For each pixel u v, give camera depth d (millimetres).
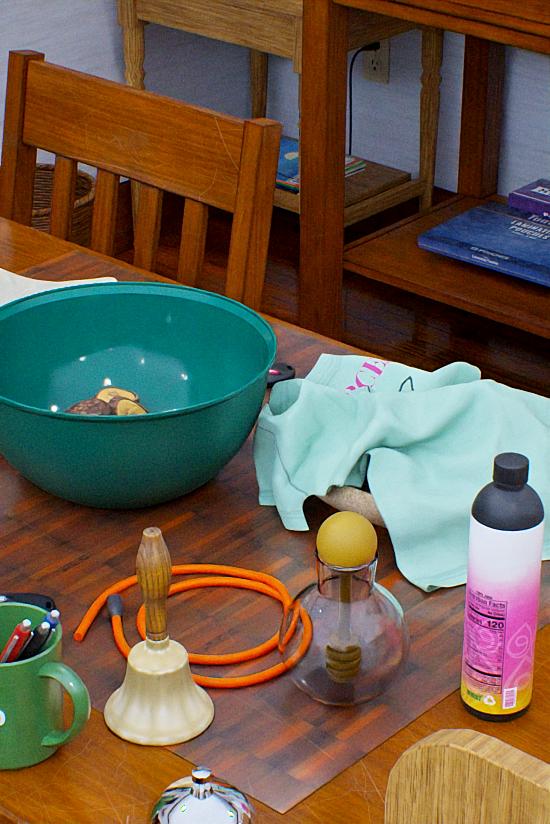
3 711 1412
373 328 3939
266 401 1966
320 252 3676
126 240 4275
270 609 1631
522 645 1466
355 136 4324
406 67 4164
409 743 1472
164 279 2236
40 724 1429
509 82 4000
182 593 1652
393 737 1478
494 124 3969
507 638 1459
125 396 1869
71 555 1705
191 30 3890
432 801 1103
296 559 1701
